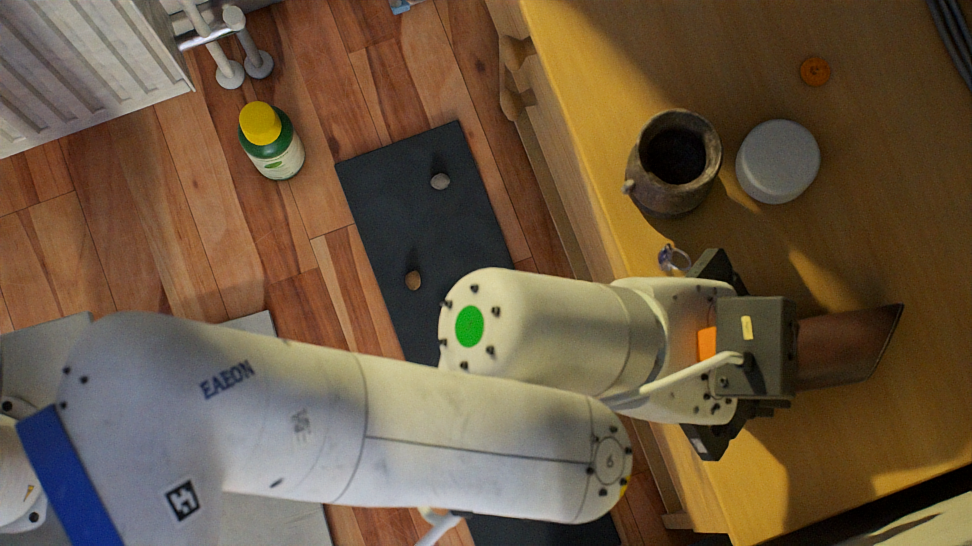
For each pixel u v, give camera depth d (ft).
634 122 4.135
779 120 4.000
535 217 6.769
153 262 6.744
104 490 2.492
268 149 6.332
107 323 2.603
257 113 6.181
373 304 6.713
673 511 6.354
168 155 6.816
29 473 4.200
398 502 2.876
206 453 2.581
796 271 4.073
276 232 6.763
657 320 3.468
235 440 2.639
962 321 4.051
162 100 6.358
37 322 6.706
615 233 4.090
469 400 2.882
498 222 6.766
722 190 4.106
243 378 2.650
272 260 6.744
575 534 6.545
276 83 6.865
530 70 4.870
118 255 6.749
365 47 6.888
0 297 6.723
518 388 2.938
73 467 2.509
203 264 6.742
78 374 2.571
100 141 6.827
